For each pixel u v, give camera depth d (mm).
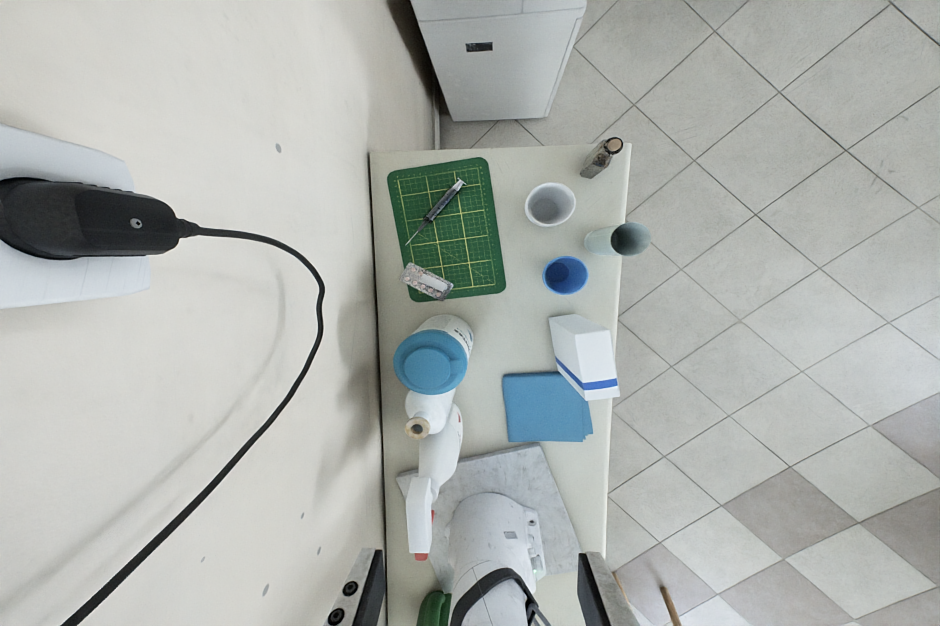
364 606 95
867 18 1214
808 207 1307
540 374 690
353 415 613
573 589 771
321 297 396
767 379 1419
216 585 332
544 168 636
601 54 1287
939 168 1260
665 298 1404
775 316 1378
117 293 199
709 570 1576
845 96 1247
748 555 1547
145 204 184
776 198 1311
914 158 1260
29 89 204
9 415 195
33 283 167
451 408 697
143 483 261
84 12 231
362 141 641
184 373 287
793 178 1296
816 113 1261
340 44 559
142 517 262
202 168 303
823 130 1267
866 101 1245
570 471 728
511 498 733
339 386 558
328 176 516
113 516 245
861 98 1245
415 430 541
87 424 226
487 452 739
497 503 714
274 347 396
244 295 349
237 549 354
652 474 1530
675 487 1530
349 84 589
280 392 408
